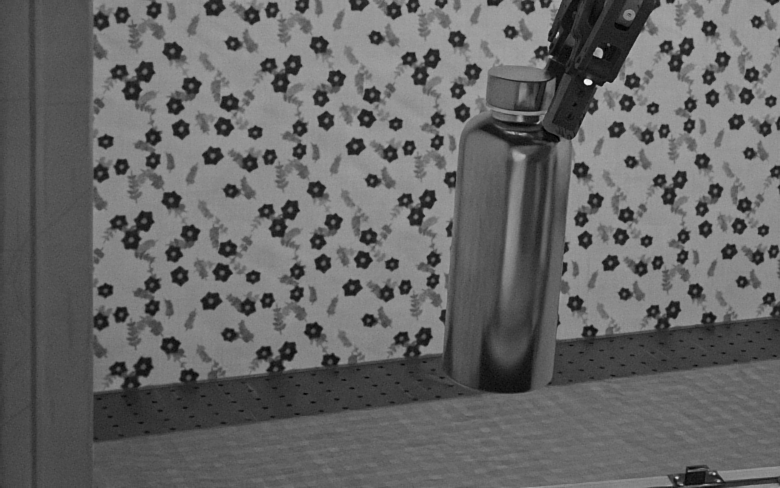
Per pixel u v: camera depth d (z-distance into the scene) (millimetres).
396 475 1681
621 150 2050
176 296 1877
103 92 1815
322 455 1722
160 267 1865
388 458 1719
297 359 1939
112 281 1848
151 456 1708
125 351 1865
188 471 1677
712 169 2099
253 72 1871
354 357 1964
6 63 478
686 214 2095
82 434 492
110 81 1816
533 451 1745
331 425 1795
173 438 1752
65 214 481
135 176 1841
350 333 1958
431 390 1899
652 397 1895
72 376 488
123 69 1819
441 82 1953
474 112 1973
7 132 481
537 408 1855
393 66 1929
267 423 1796
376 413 1830
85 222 483
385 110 1933
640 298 2089
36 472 490
